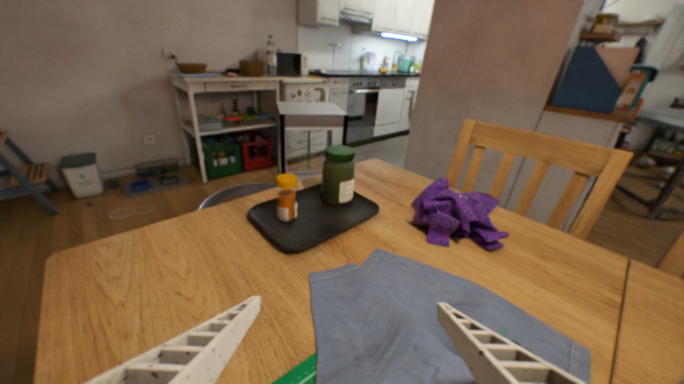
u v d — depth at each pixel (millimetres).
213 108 2664
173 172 2491
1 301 1196
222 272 461
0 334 1065
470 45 1700
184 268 464
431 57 1905
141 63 2171
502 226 643
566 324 407
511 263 525
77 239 1591
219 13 2406
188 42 2331
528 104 1549
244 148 2492
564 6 1342
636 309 441
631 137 3838
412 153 2215
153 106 2329
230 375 317
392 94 3540
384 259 510
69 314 375
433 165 2098
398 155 3295
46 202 1748
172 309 391
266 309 400
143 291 416
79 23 1871
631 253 1784
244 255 501
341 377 300
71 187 1946
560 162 749
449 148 1967
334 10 2780
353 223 600
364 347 350
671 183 2078
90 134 2120
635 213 2295
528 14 1453
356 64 3693
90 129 2109
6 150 1858
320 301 414
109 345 340
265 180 2452
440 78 1893
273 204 655
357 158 3115
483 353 87
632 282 497
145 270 455
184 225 574
